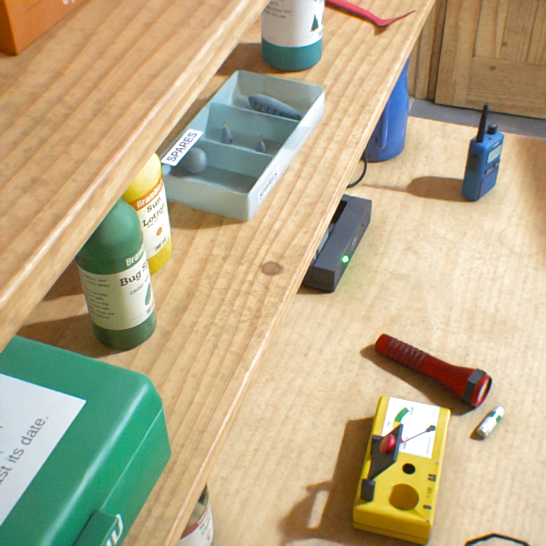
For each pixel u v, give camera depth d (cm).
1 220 35.2
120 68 43.8
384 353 118.6
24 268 33.2
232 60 102.9
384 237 138.3
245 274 76.1
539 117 314.9
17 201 36.1
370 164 152.5
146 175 69.7
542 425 111.3
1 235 34.6
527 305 126.8
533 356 119.7
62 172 37.5
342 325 124.6
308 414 113.2
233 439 110.5
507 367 118.4
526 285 129.8
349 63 101.9
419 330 123.6
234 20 48.2
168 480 61.0
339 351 121.0
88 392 55.3
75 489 50.3
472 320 124.8
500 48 302.6
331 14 110.7
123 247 62.7
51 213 35.5
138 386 55.6
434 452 103.3
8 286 32.5
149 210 71.5
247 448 109.5
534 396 114.7
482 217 141.4
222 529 101.4
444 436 105.0
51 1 46.3
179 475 61.3
